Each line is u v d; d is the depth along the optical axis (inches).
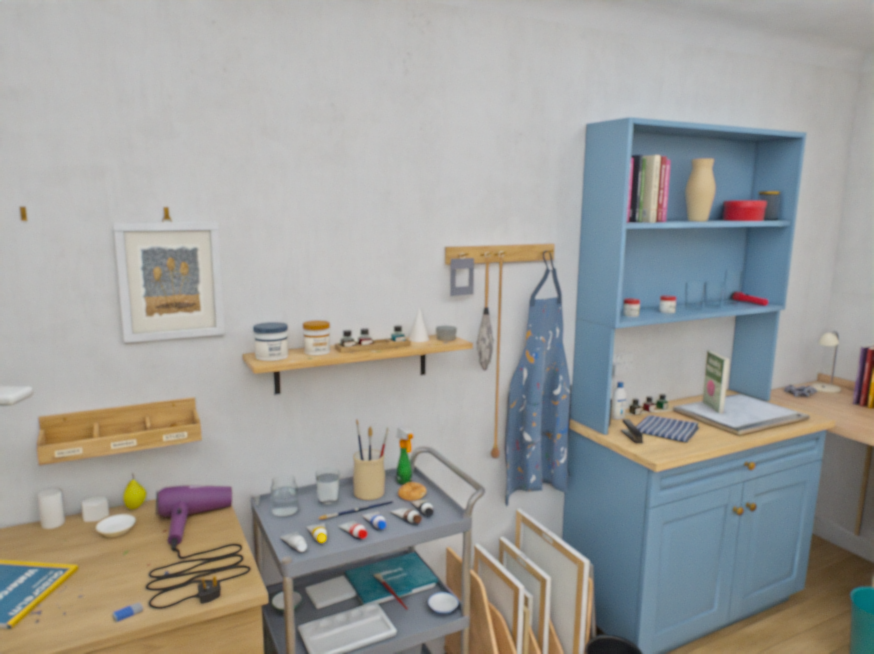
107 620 51.00
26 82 60.00
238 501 76.96
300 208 73.94
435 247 82.88
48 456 62.56
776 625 102.31
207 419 73.47
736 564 95.91
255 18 68.05
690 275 104.40
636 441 88.84
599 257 89.85
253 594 54.49
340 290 78.00
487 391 90.86
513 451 93.95
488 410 91.56
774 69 105.60
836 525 126.71
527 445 92.40
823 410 108.71
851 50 111.20
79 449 63.71
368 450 79.95
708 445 88.58
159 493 66.33
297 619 74.62
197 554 60.34
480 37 80.37
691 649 96.67
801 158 99.52
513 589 83.97
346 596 78.45
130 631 49.87
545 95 86.30
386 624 73.18
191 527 65.44
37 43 59.84
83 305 65.56
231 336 73.00
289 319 75.74
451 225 83.36
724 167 103.44
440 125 80.07
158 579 56.19
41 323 64.14
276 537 68.85
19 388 52.70
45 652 47.37
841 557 122.05
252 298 73.30
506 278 88.82
